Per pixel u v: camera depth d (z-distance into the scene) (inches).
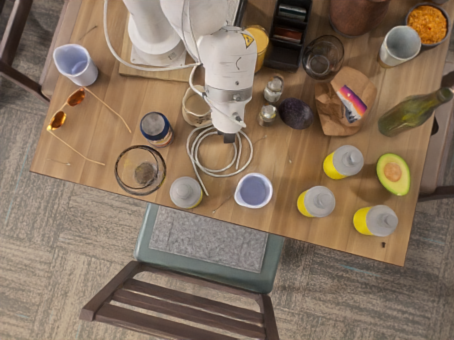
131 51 41.10
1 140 70.61
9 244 68.64
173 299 43.26
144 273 68.19
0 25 72.93
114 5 42.31
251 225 39.85
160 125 36.14
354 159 34.20
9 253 68.47
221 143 40.74
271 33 41.84
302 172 40.44
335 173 37.67
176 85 41.38
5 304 67.55
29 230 68.91
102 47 41.80
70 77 38.47
